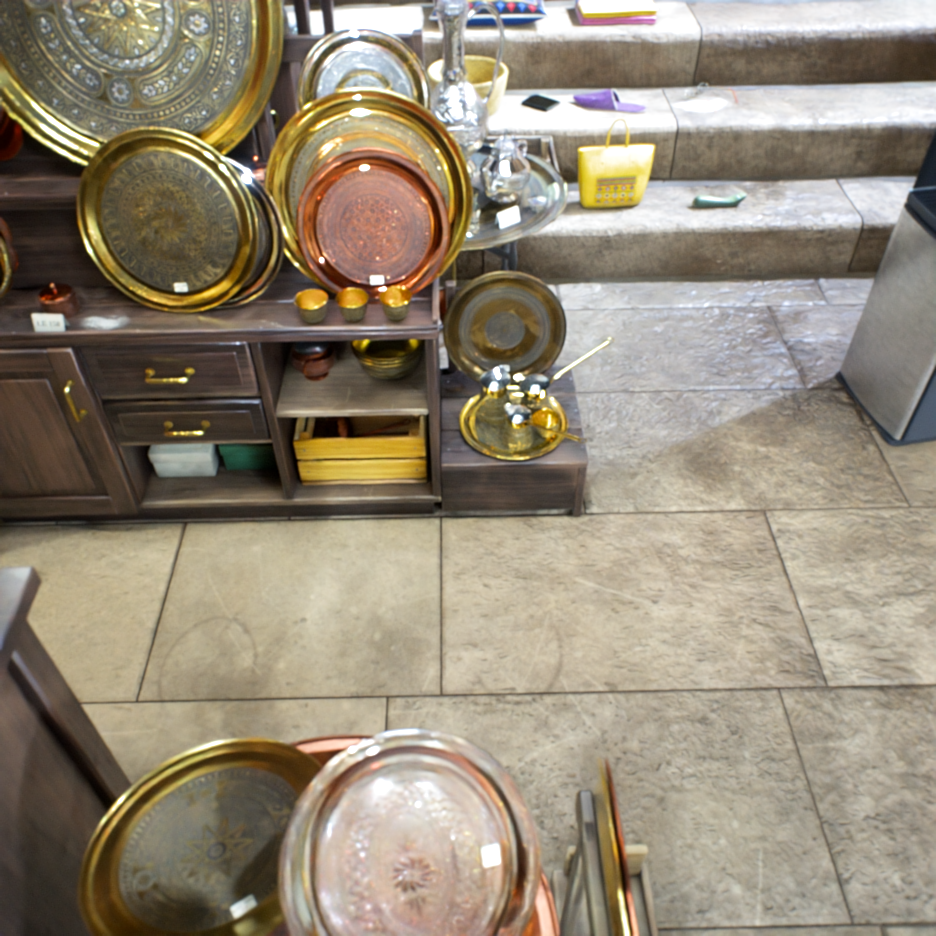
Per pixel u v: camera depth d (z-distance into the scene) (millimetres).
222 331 1661
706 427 2323
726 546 2027
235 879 886
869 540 2035
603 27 2914
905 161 2902
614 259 2797
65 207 1659
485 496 2038
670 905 1467
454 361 2104
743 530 2062
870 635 1847
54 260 1749
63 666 1816
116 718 1728
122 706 1748
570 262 2801
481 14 2875
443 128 1579
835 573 1967
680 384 2454
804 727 1698
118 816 796
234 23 1567
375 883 814
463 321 2054
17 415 1797
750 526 2071
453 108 2135
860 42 2920
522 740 1685
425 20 2981
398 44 1599
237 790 859
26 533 2081
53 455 1881
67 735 990
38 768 944
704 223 2732
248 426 1846
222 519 2110
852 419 2340
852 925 1446
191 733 1703
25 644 892
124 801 794
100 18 1560
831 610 1895
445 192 1646
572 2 3087
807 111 2863
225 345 1697
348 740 1084
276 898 918
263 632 1870
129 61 1599
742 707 1730
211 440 1877
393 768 768
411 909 835
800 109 2875
